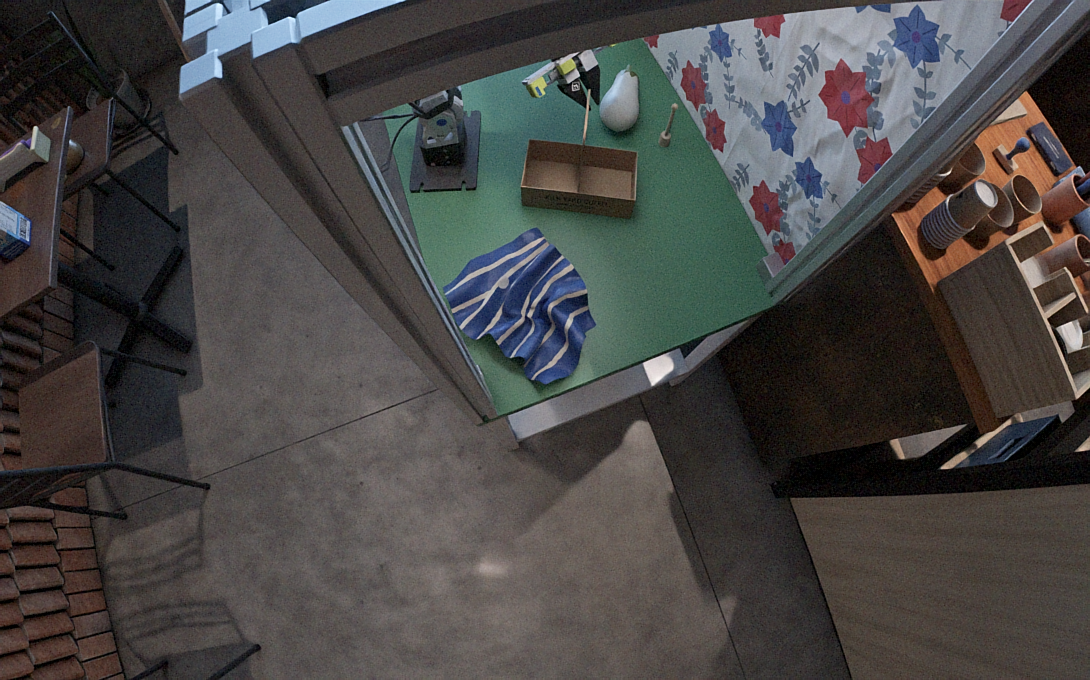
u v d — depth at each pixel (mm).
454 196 906
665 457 1522
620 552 1445
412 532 1458
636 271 866
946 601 786
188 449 1512
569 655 1360
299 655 1341
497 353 827
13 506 979
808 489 1260
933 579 818
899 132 494
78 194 1811
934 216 653
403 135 946
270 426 1539
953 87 399
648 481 1502
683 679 1335
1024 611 588
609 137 943
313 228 200
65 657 1110
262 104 142
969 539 704
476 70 157
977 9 335
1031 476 552
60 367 1128
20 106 1229
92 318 1642
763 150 777
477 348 829
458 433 1541
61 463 1053
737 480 1500
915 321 732
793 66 625
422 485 1497
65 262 1643
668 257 874
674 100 972
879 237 758
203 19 125
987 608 674
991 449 841
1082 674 475
